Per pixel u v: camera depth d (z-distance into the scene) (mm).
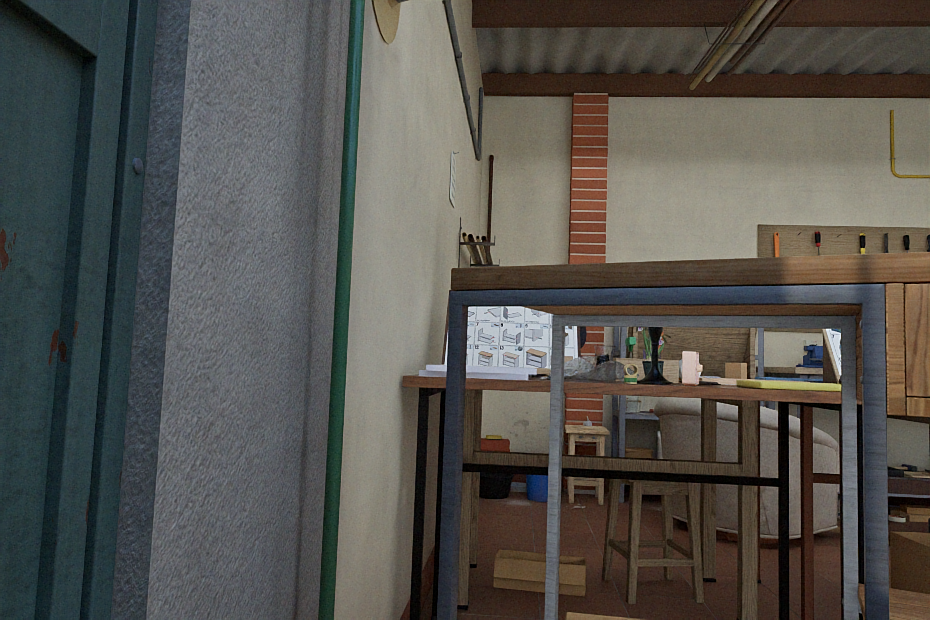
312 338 987
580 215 4561
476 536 2753
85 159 522
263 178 783
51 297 502
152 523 566
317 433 1025
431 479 2437
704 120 4673
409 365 1871
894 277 772
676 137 4677
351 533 1259
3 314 456
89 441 532
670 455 3523
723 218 4605
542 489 4100
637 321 1374
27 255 477
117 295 556
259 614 811
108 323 552
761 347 4181
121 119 567
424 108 2007
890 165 4550
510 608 2301
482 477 4134
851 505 1177
